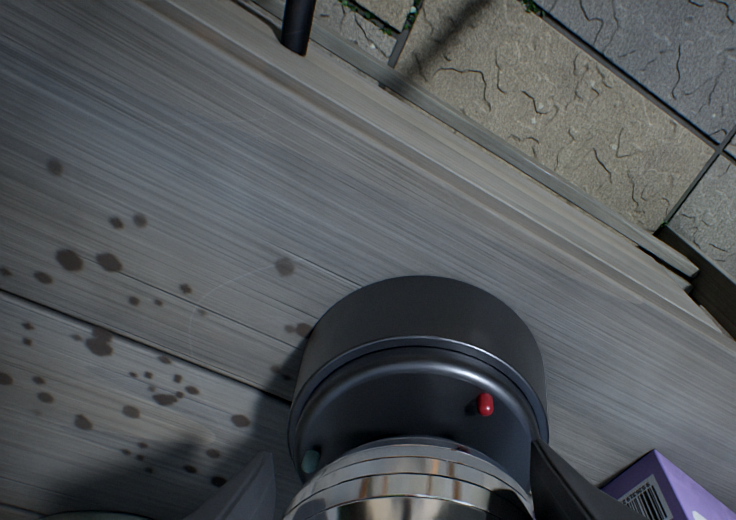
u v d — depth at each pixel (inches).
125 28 5.81
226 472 9.28
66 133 6.30
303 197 6.89
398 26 33.96
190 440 8.85
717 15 35.02
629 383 8.92
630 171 40.02
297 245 7.22
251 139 6.48
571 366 8.64
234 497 4.04
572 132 38.21
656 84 36.94
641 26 35.01
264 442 8.99
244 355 8.07
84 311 7.49
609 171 39.90
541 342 8.35
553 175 31.42
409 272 7.56
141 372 8.08
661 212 41.91
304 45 8.54
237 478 4.33
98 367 7.98
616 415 9.27
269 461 4.83
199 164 6.58
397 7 33.42
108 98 6.14
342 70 9.80
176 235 7.02
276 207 6.93
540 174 31.27
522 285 7.81
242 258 7.26
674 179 40.59
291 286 7.53
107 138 6.36
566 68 35.99
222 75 6.10
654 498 9.05
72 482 9.13
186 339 7.85
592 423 9.32
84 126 6.27
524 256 7.57
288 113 6.36
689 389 9.09
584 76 36.33
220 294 7.51
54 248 7.00
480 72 35.72
